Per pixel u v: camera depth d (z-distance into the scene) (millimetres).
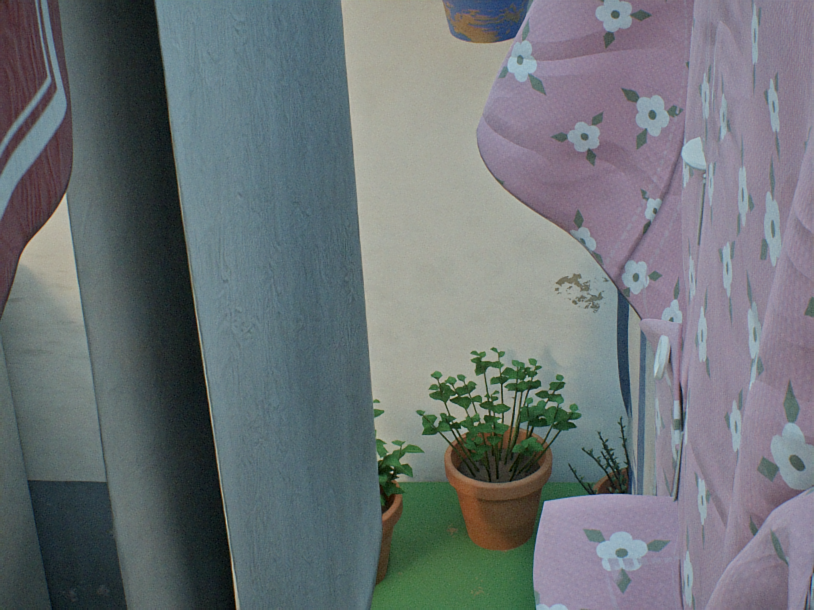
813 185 226
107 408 1183
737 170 312
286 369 1478
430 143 2329
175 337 1364
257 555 1358
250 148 1331
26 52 911
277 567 1419
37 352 2522
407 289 2435
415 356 2484
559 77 518
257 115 1355
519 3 2101
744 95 304
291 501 1500
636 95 516
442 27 2251
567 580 404
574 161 528
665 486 479
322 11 1709
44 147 939
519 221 2376
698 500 360
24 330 2506
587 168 529
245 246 1294
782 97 267
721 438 338
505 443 2456
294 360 1546
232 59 1260
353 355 1911
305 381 1623
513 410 2383
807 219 227
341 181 1847
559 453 2542
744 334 313
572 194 533
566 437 2529
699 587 361
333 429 1735
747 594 225
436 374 2401
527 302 2433
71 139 992
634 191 526
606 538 408
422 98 2300
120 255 1194
